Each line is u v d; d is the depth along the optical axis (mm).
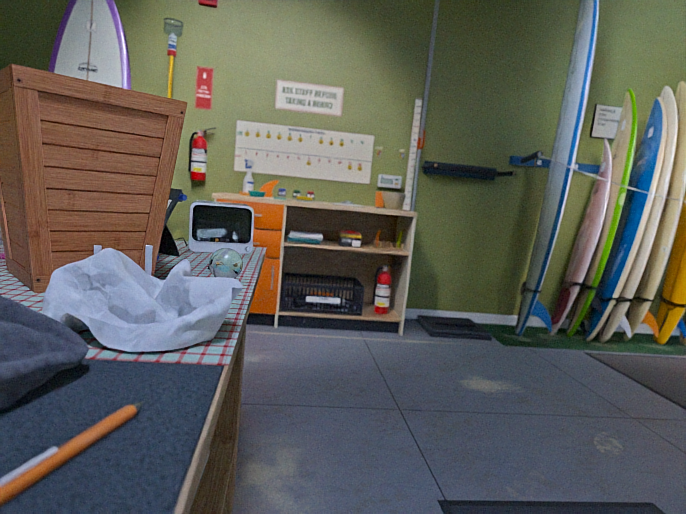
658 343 3891
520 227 3952
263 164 3616
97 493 281
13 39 3303
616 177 3562
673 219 3499
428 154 3767
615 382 2894
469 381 2679
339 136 3650
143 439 343
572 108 3362
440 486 1666
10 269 795
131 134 733
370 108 3660
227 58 3484
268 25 3482
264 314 3353
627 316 3890
